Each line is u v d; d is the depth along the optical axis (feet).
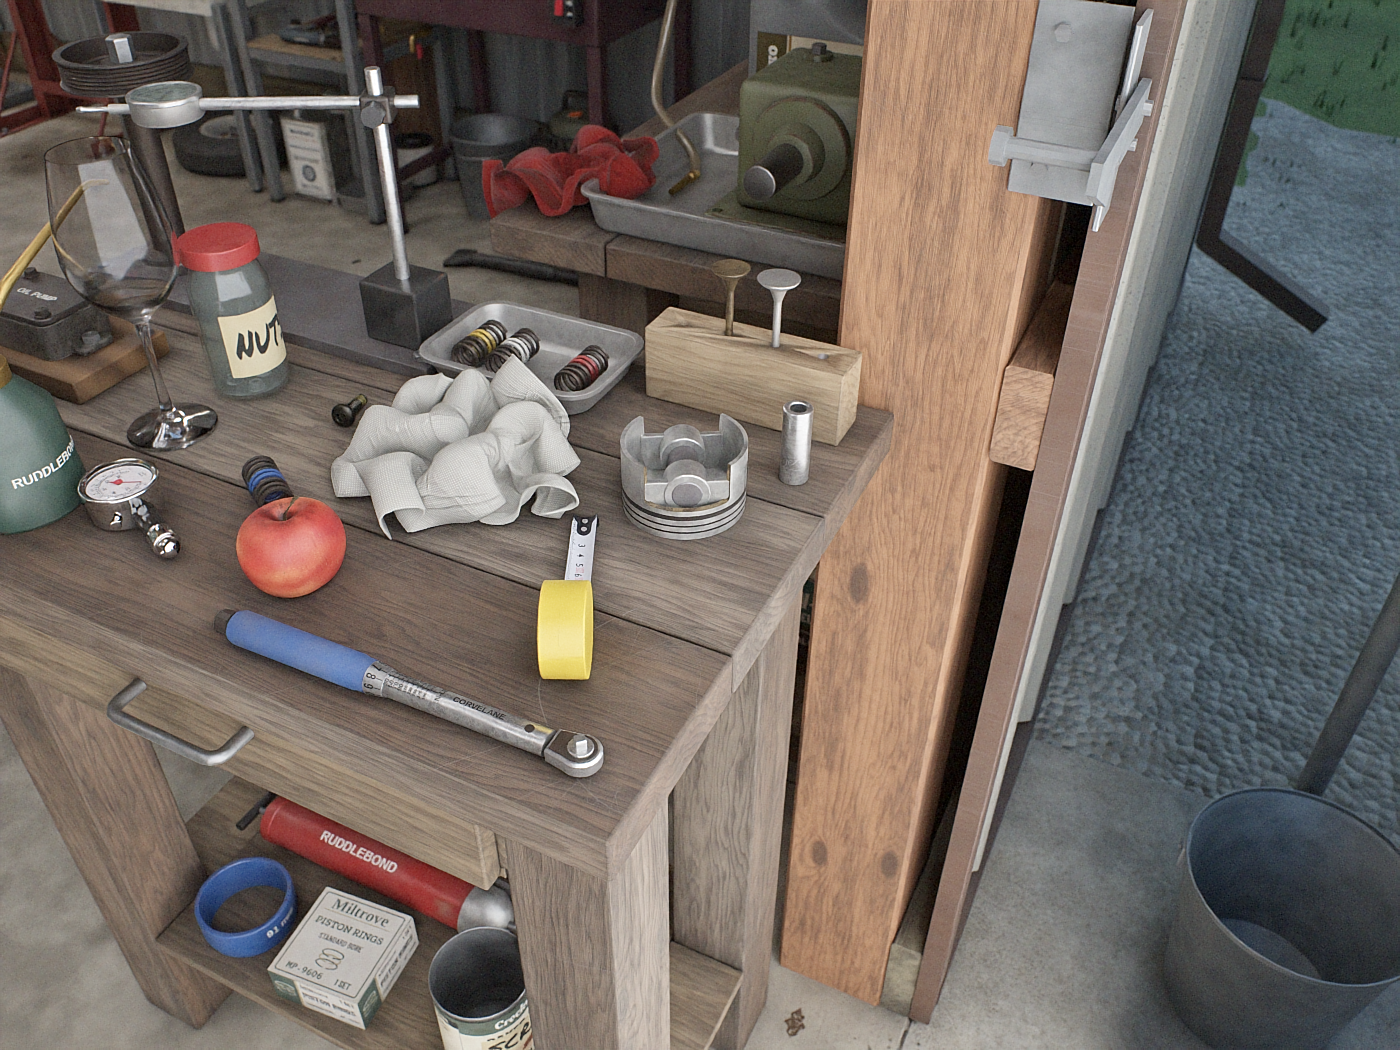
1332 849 4.711
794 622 3.441
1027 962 4.952
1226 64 6.491
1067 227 3.312
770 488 2.856
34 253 2.666
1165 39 2.368
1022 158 2.119
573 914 2.734
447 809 2.204
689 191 4.347
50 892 5.160
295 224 11.018
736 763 3.554
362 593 2.529
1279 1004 4.228
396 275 3.256
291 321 3.434
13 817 5.485
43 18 12.980
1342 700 4.498
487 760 2.160
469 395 2.853
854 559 3.515
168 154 12.494
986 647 6.504
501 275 10.173
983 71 2.570
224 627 2.358
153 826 4.095
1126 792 5.692
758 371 2.978
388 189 3.097
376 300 3.254
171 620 2.453
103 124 12.357
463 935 3.812
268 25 12.854
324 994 3.939
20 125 13.190
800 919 4.680
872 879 4.331
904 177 2.787
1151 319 6.472
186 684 2.405
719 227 3.819
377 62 9.892
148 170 3.504
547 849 2.122
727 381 3.040
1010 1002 4.805
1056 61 2.476
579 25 8.758
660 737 2.211
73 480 2.736
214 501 2.789
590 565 2.564
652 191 4.343
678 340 3.036
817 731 4.013
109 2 12.015
